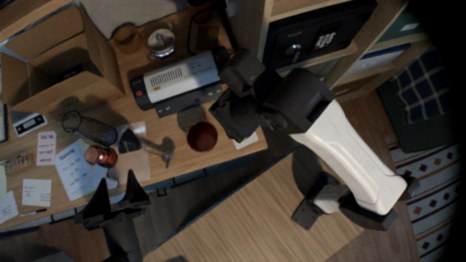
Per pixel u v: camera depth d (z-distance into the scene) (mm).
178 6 853
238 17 676
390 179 302
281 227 766
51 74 879
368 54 935
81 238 1725
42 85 816
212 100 793
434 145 1090
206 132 775
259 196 789
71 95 728
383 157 1465
